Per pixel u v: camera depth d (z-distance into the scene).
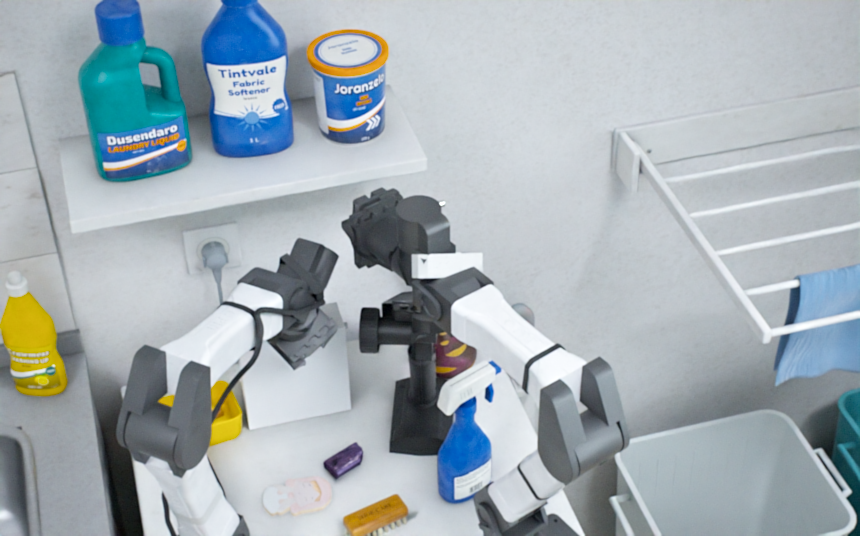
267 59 1.795
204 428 1.593
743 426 2.609
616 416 1.596
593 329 2.473
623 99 2.167
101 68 1.749
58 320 2.127
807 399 2.765
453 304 1.680
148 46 1.780
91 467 1.983
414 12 1.968
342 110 1.865
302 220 2.145
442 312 1.706
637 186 2.186
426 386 2.065
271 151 1.887
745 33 2.150
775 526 2.703
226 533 1.754
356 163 1.875
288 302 1.734
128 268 2.113
